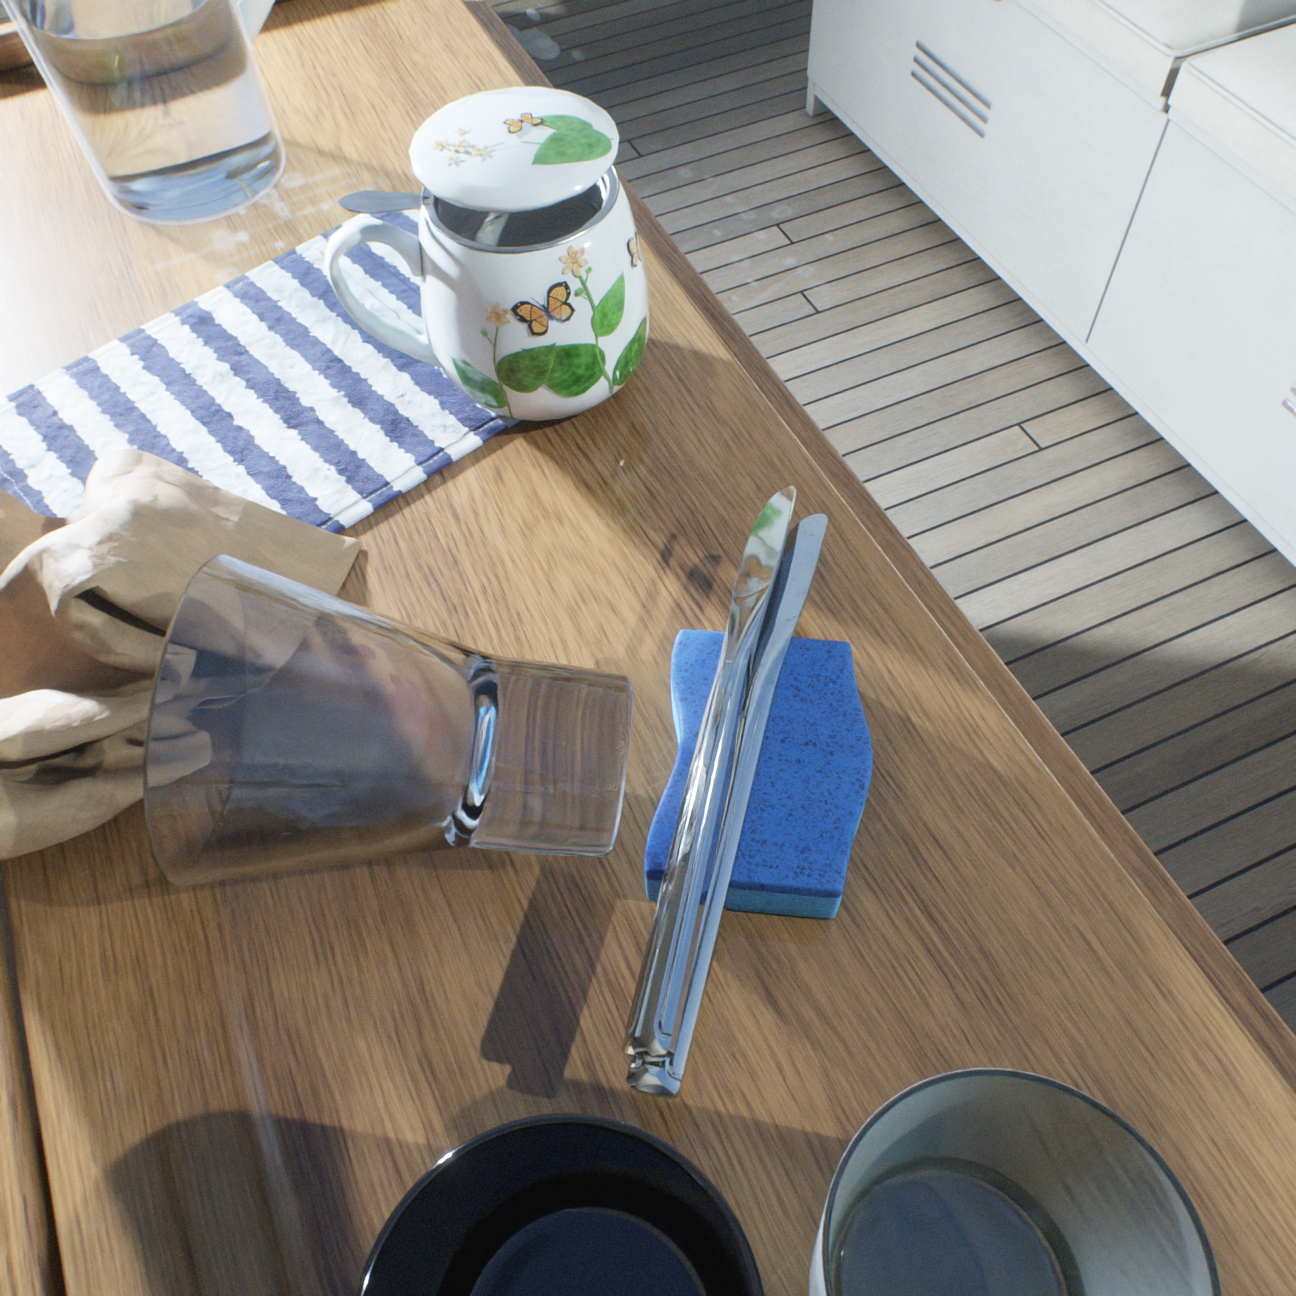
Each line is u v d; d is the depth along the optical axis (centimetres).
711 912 34.6
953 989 36.6
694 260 170.5
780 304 164.3
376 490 49.1
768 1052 35.7
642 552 47.0
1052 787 40.4
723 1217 24.9
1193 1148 33.7
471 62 68.3
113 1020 37.0
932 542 139.0
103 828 40.9
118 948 38.4
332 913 38.8
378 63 68.6
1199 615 131.6
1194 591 133.5
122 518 40.4
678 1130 34.5
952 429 149.3
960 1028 35.9
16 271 58.8
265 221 60.4
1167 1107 34.4
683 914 33.8
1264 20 118.1
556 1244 32.4
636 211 64.2
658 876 36.5
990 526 140.1
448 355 48.2
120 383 53.5
